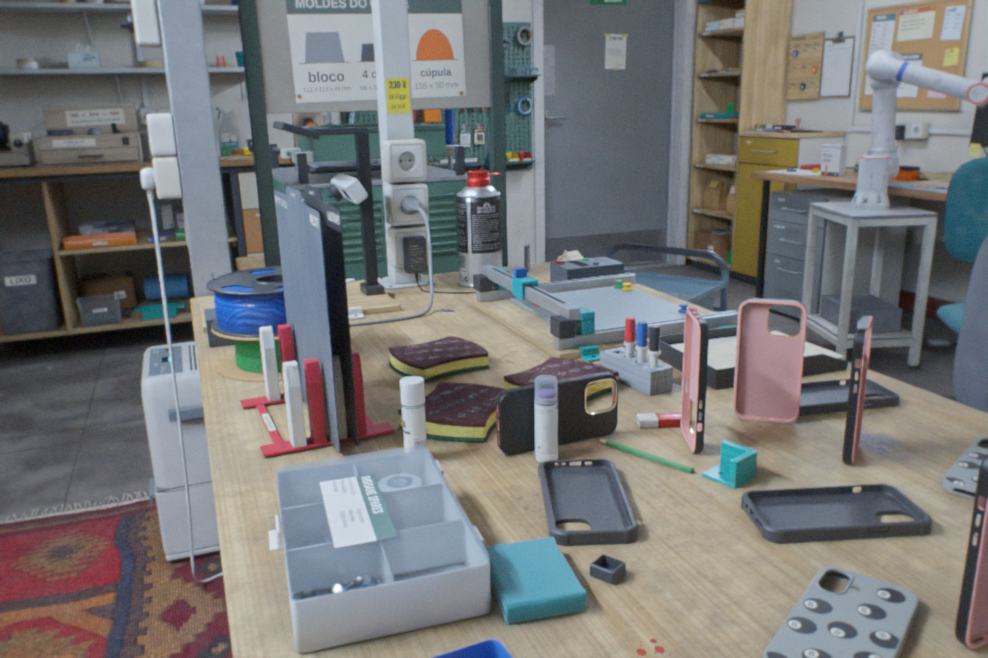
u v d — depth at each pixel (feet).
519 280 4.564
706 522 2.497
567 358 3.839
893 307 11.285
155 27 5.160
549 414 2.876
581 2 16.557
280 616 2.089
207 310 4.608
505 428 2.957
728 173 18.129
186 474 6.087
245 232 12.819
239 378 3.898
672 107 17.843
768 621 2.021
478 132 15.912
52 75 13.199
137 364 12.319
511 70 15.698
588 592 2.158
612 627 2.013
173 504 6.721
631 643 1.953
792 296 13.763
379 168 7.285
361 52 5.986
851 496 2.605
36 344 13.512
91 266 14.109
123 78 13.580
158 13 5.160
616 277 5.460
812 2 15.379
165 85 13.836
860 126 14.607
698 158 17.746
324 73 5.928
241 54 13.656
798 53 15.770
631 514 2.469
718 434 3.143
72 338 13.815
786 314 14.205
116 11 13.015
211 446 3.148
